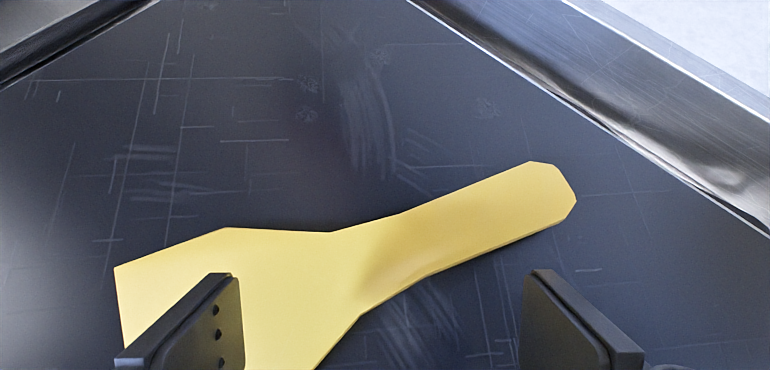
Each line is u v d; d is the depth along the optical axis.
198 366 0.081
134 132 0.177
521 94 0.208
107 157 0.171
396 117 0.194
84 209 0.160
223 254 0.152
